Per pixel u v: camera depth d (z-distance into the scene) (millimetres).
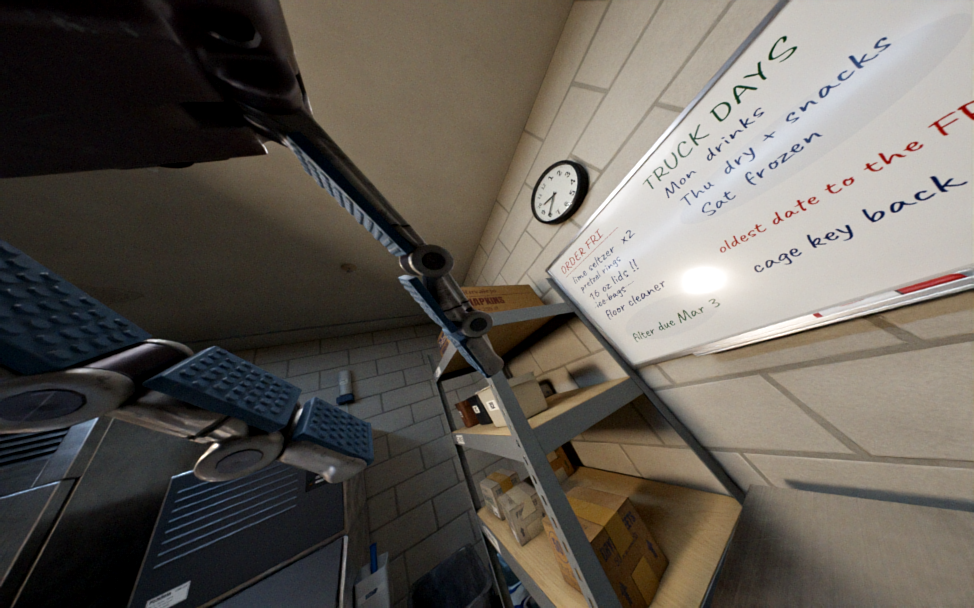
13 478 685
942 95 272
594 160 692
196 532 789
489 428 700
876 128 309
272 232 979
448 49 667
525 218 1037
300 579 759
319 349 1902
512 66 752
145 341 59
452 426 1113
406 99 736
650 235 578
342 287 1458
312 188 877
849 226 338
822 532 305
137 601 675
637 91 561
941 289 268
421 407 1838
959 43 260
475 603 775
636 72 556
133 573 834
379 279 1512
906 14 281
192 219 834
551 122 811
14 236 711
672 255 544
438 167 971
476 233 1430
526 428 447
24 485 683
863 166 321
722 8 419
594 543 400
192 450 1153
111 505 811
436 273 78
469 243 1495
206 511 827
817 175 355
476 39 668
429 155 915
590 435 908
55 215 700
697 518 495
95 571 741
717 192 457
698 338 527
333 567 790
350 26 572
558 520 359
